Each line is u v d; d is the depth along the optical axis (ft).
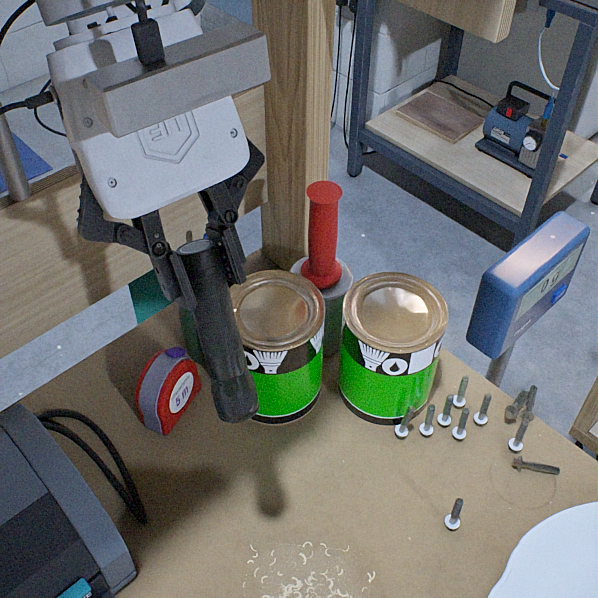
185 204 2.517
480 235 7.712
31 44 9.691
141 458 2.409
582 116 8.187
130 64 1.076
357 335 2.237
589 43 5.377
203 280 1.492
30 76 9.930
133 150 1.294
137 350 2.739
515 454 2.430
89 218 1.352
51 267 2.229
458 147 7.625
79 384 2.623
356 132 7.940
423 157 7.513
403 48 8.181
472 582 2.123
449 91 8.436
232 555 2.175
